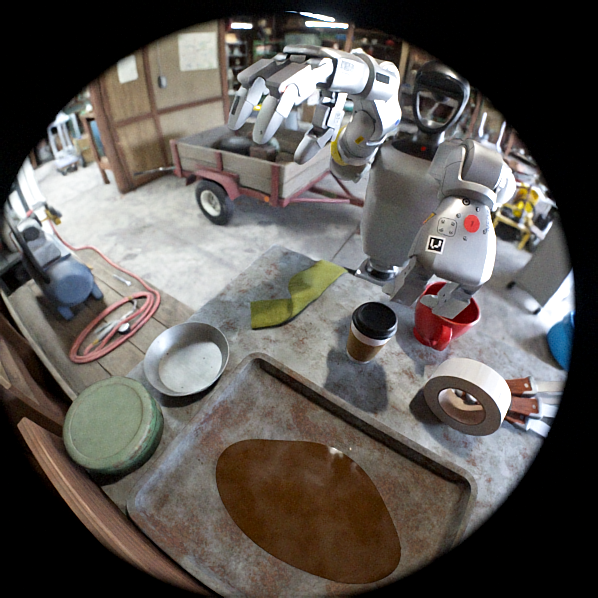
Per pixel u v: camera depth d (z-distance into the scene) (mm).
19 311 1095
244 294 537
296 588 235
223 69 3031
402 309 521
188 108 2951
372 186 598
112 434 298
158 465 300
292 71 203
